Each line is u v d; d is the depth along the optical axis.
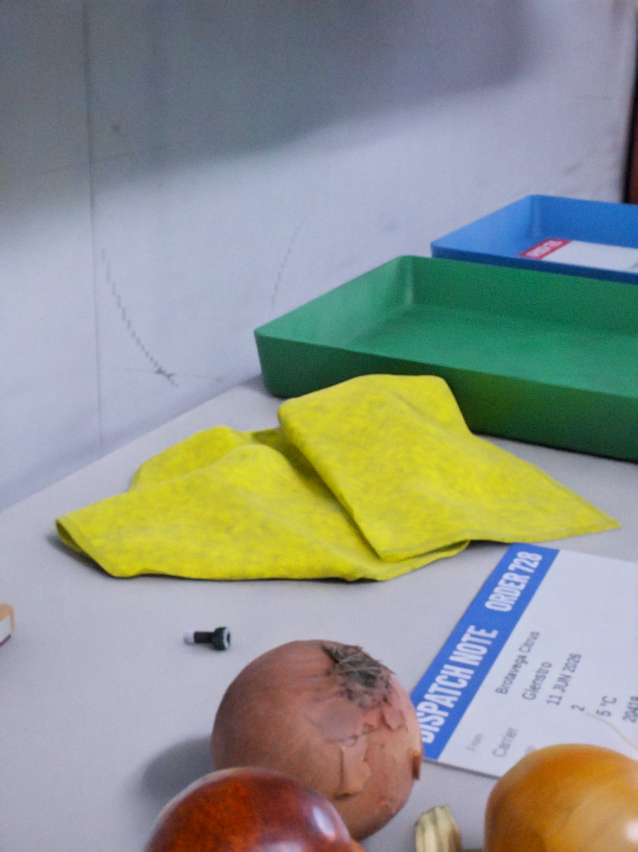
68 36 0.846
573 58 1.659
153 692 0.609
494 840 0.444
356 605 0.686
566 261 1.299
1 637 0.637
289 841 0.387
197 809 0.393
